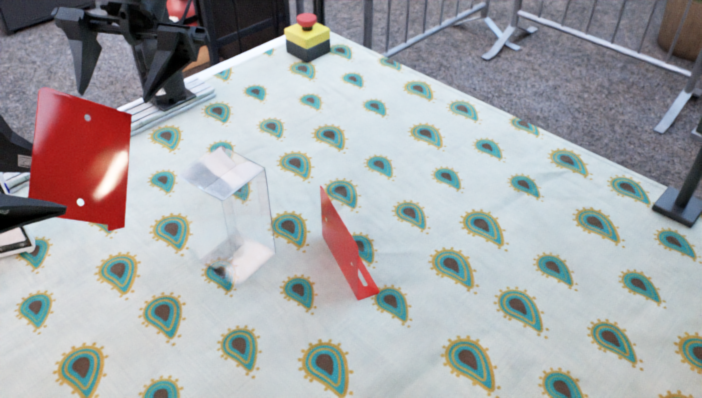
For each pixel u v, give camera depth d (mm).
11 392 669
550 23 2939
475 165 983
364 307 763
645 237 862
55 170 573
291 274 803
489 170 973
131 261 818
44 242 843
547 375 692
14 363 697
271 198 917
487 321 748
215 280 794
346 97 1135
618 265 821
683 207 892
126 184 633
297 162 984
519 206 909
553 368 699
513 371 695
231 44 2521
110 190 617
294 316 751
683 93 2632
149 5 643
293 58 1245
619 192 935
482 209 903
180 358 704
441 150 1013
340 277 800
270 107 1106
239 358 705
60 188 574
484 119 1083
